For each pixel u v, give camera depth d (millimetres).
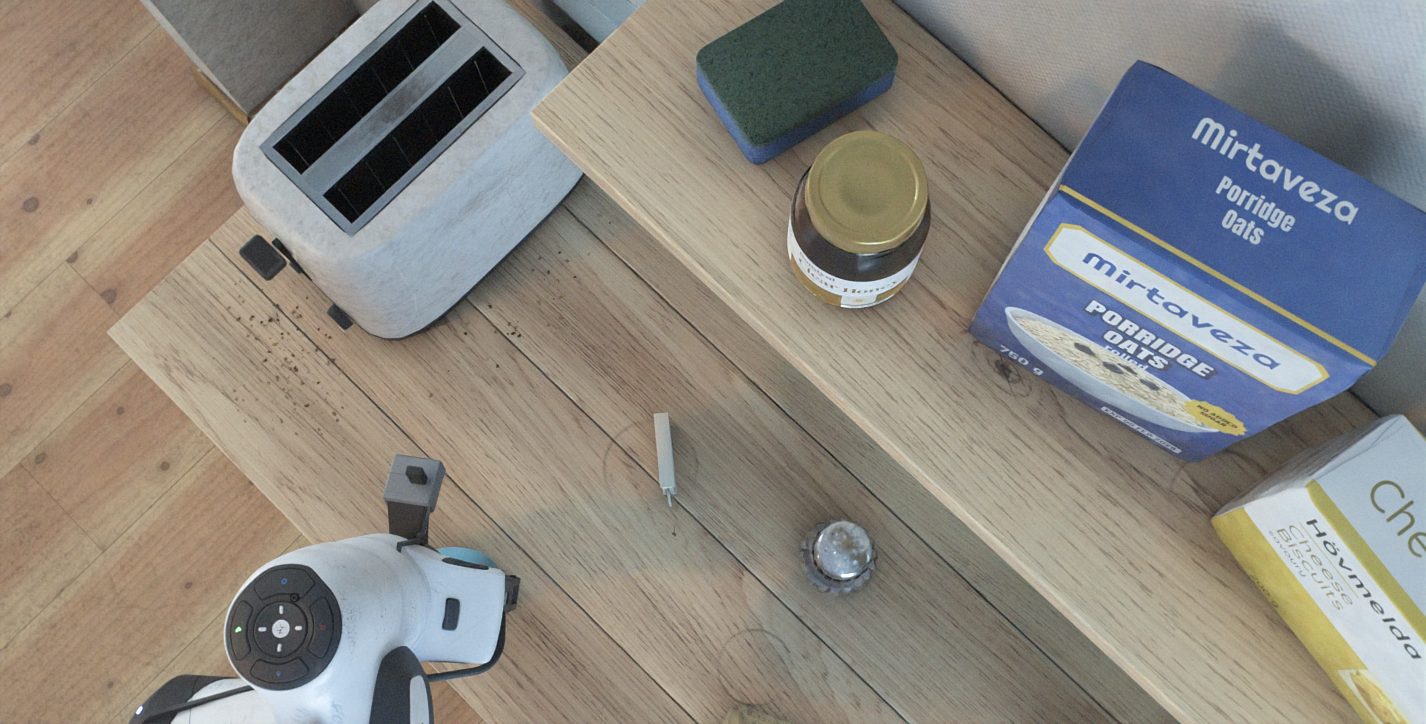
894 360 742
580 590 1167
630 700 1148
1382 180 582
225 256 1233
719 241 756
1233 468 728
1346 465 603
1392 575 593
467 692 1150
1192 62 619
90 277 2146
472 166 1049
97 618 2034
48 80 2217
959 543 1175
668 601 1165
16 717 2004
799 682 1150
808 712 1145
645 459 1191
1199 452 701
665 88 776
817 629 1160
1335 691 704
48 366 2116
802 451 1192
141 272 2148
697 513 1181
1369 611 614
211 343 1215
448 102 1091
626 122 772
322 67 1065
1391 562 594
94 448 2089
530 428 1197
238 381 1207
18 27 2237
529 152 1097
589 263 1229
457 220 1083
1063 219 550
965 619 1161
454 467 1190
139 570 2049
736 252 755
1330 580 630
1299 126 597
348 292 1073
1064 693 1148
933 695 1148
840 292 714
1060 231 560
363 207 1108
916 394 738
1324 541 612
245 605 799
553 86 1072
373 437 1196
